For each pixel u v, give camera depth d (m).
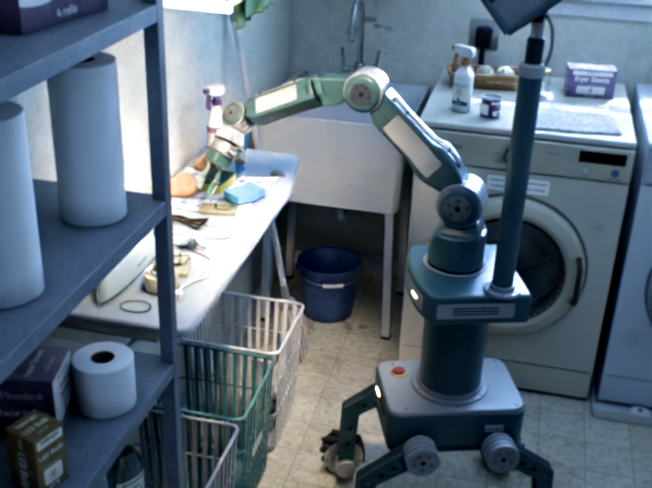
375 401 2.641
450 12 3.578
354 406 2.728
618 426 3.182
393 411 2.436
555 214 2.994
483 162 2.992
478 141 2.966
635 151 2.877
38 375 1.606
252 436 2.893
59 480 1.539
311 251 3.805
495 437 2.442
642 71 3.510
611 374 3.224
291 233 3.962
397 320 3.773
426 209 3.115
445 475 2.917
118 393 1.694
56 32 1.352
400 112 2.228
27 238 1.326
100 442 1.646
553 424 3.178
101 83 1.505
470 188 2.242
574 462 2.999
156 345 2.753
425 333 2.458
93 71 1.488
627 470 2.972
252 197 2.514
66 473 1.550
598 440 3.107
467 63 3.004
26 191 1.304
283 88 2.327
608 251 3.032
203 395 2.925
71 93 1.495
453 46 3.016
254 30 3.283
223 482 2.388
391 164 3.285
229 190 2.524
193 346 2.807
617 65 3.521
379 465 2.442
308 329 3.684
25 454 1.482
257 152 2.887
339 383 3.353
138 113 2.399
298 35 3.755
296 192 3.429
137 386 1.804
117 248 1.534
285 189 2.626
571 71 3.244
